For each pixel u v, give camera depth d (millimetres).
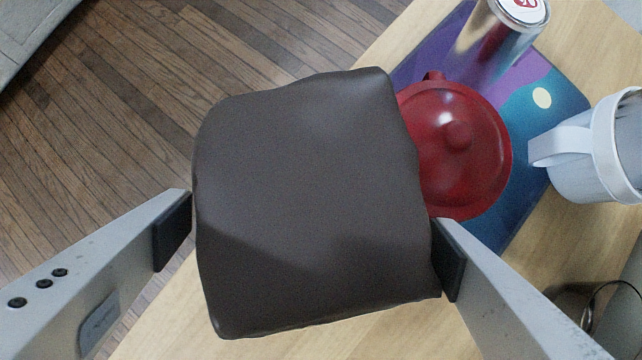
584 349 61
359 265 107
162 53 1245
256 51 1249
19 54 1088
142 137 1192
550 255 382
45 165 1170
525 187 390
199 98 1217
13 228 1129
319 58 1247
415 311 370
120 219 97
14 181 1158
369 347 364
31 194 1152
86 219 1142
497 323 81
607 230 387
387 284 107
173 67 1236
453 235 117
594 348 61
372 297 109
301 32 1264
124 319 1092
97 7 1282
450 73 382
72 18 1275
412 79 408
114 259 78
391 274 107
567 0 443
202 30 1262
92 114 1204
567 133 300
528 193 389
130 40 1254
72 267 70
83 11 1280
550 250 383
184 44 1251
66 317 58
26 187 1155
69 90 1219
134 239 88
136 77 1228
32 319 51
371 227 109
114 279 78
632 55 432
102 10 1280
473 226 382
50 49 1250
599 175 295
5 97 1214
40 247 1121
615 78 423
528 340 67
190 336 362
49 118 1200
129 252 86
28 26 1057
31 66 1238
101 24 1268
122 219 97
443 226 125
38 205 1146
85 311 65
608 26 438
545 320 71
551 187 395
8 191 1151
